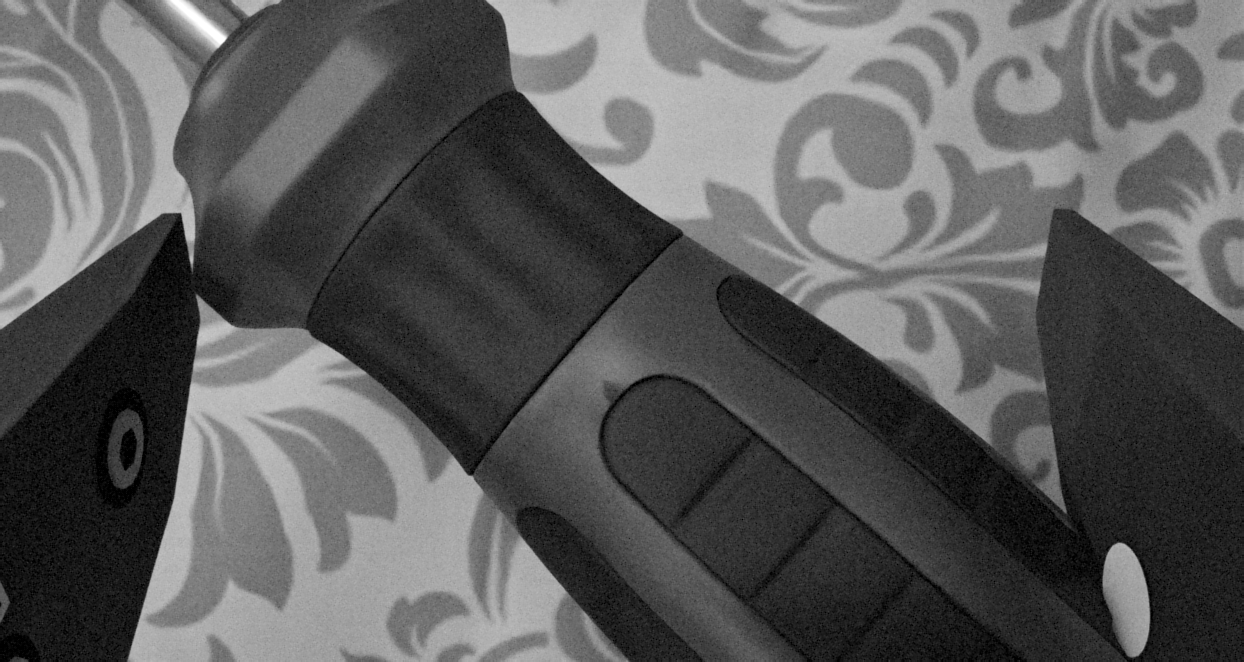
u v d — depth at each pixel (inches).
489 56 4.71
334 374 6.88
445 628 6.79
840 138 6.78
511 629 6.77
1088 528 4.58
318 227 4.42
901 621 4.25
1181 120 6.67
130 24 7.03
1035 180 6.71
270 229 4.38
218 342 6.92
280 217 4.37
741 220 6.79
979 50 6.75
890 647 4.25
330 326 4.65
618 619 4.57
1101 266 4.47
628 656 4.70
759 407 4.33
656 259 4.53
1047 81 6.72
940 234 6.72
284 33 4.55
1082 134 6.70
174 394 4.84
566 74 6.87
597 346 4.38
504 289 4.43
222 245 4.51
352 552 6.83
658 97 6.84
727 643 4.32
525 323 4.41
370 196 4.42
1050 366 4.90
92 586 4.28
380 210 4.42
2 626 3.78
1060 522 4.63
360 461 6.85
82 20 7.05
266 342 6.91
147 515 4.63
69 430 4.07
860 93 6.78
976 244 6.71
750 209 6.79
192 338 5.05
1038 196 6.70
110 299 4.37
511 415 4.45
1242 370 3.92
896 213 6.74
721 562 4.29
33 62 7.06
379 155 4.41
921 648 4.24
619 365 4.37
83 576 4.22
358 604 6.82
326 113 4.35
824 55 6.80
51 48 7.05
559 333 4.39
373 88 4.34
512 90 4.77
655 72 6.85
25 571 3.88
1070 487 4.69
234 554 6.87
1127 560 4.29
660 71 6.85
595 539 4.43
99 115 7.02
